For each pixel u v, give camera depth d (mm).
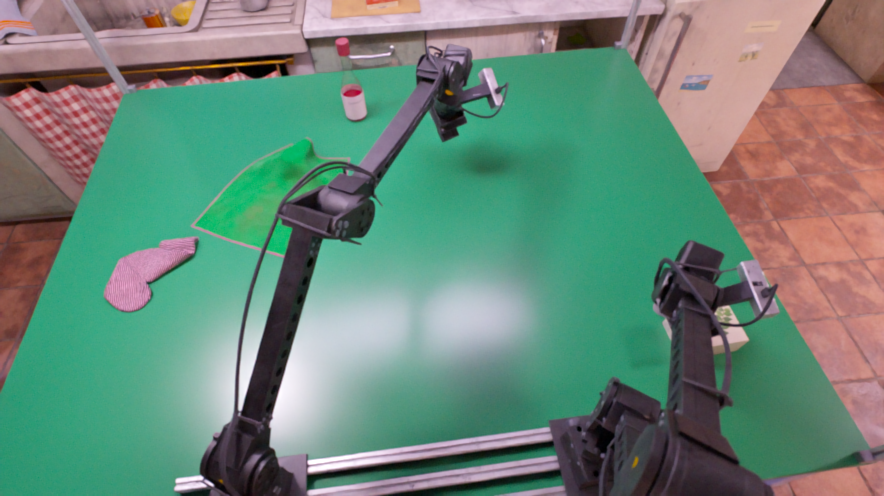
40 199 2069
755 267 754
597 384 926
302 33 1552
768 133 2513
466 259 1099
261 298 1048
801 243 2099
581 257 1097
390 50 1641
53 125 1747
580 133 1338
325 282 1069
